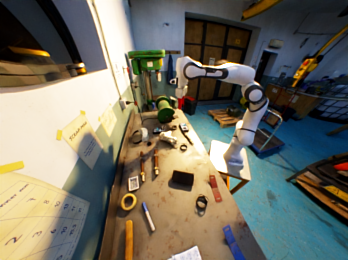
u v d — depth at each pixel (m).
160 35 2.060
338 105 2.596
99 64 0.594
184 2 1.717
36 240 0.161
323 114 2.843
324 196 0.985
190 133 0.924
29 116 0.174
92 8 0.431
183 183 0.535
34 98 0.185
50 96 0.222
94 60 0.571
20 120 0.161
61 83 0.258
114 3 0.774
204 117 2.873
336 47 3.142
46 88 0.212
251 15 1.506
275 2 1.195
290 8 2.060
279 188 1.207
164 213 0.436
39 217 0.167
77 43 0.487
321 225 0.885
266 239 0.814
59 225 0.196
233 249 0.316
